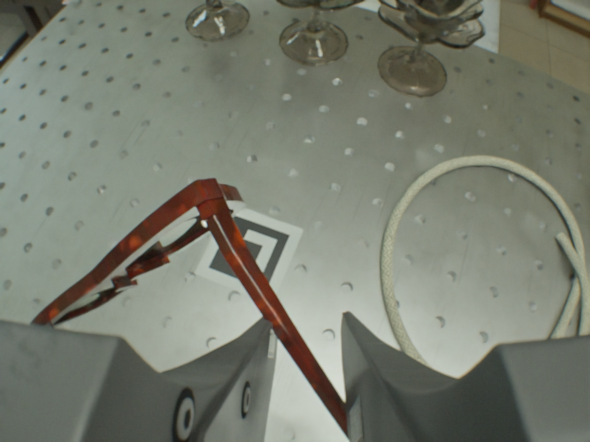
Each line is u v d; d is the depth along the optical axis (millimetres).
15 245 435
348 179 471
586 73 1782
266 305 122
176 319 402
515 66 562
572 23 1880
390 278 409
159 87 534
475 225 446
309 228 445
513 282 416
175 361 384
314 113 512
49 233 442
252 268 124
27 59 577
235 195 147
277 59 554
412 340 393
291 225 446
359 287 417
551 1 1876
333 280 420
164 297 412
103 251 433
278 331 123
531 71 559
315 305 409
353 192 464
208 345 403
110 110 519
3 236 450
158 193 463
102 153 489
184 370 75
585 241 436
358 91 529
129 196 462
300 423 360
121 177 473
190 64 552
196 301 410
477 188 467
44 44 591
